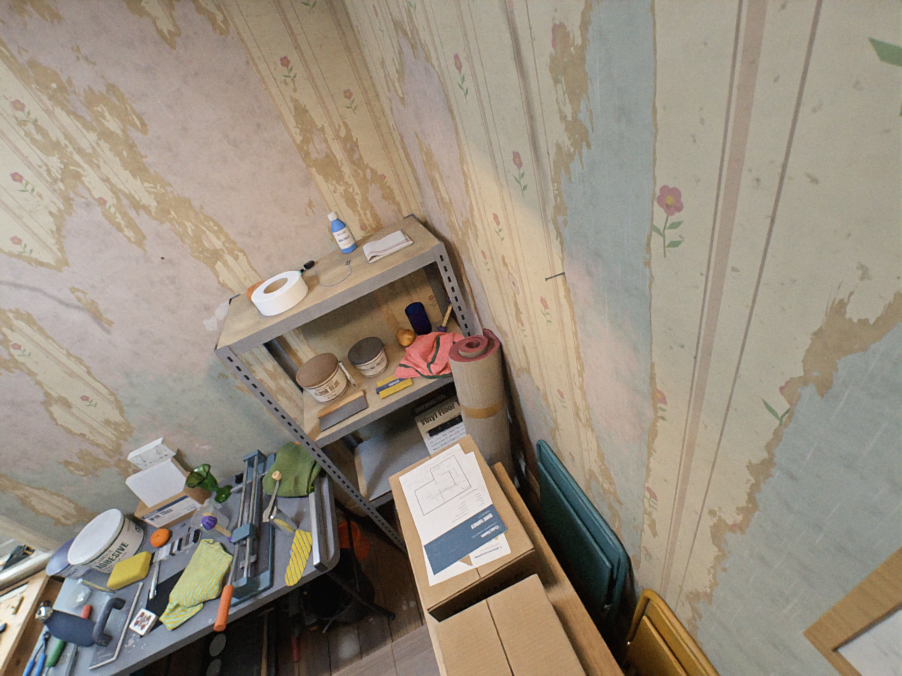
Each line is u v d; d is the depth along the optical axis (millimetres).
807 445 294
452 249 1192
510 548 891
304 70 1058
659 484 578
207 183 1118
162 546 1491
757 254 263
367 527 2101
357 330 1545
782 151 218
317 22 1014
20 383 1220
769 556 402
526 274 698
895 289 197
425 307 1598
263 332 1031
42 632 1354
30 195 994
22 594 1520
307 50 1038
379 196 1304
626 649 1116
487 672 741
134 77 948
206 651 1821
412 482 1111
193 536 1459
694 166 278
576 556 1215
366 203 1302
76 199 1032
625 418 585
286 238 1273
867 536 278
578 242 479
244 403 1543
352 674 1590
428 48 635
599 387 624
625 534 862
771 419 317
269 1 960
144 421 1437
